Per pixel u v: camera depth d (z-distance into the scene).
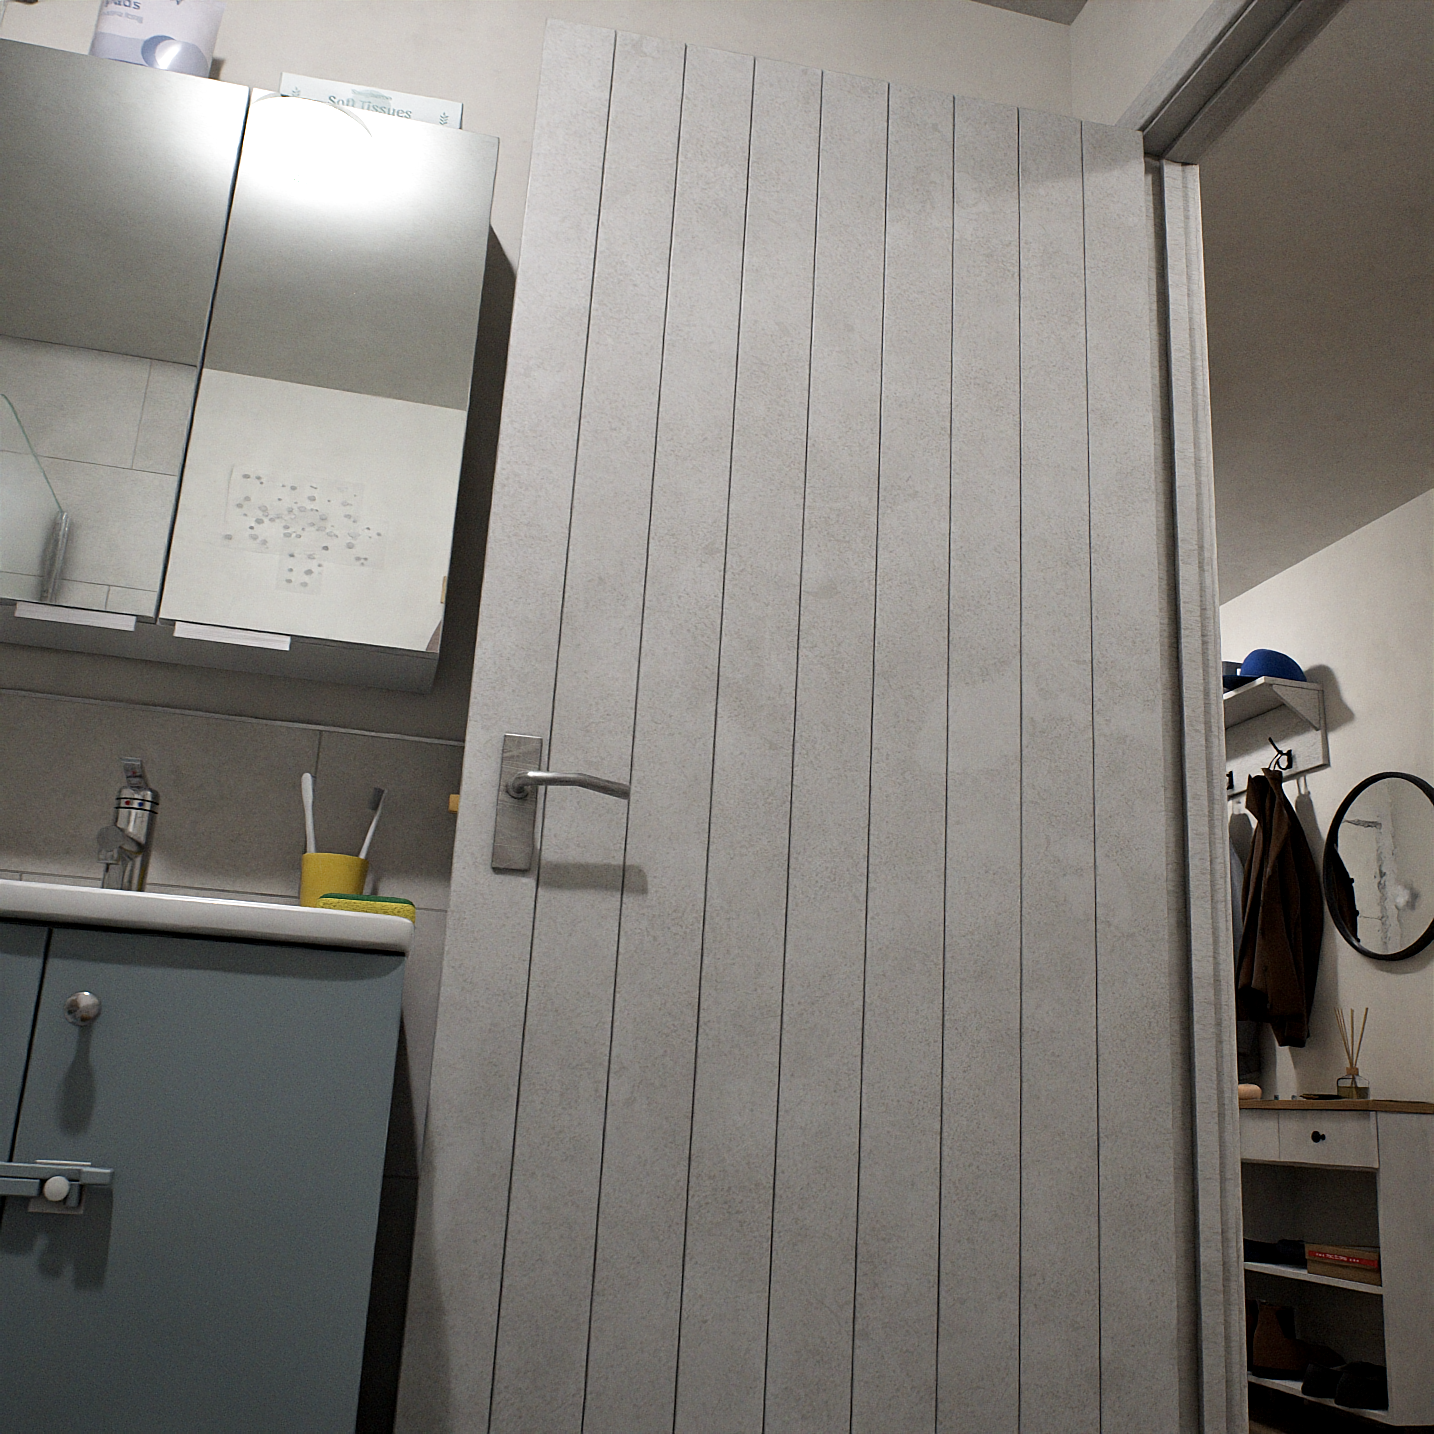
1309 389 3.323
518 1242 1.441
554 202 1.757
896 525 1.735
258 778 1.657
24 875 1.568
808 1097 1.536
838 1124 1.535
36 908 1.168
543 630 1.613
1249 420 3.484
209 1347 1.131
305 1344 1.148
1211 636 1.840
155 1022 1.181
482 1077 1.475
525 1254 1.439
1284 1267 3.616
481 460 1.833
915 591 1.717
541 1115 1.477
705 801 1.599
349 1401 1.146
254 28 1.909
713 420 1.723
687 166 1.809
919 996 1.589
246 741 1.664
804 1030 1.554
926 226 1.857
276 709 1.690
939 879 1.629
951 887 1.629
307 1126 1.190
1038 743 1.697
